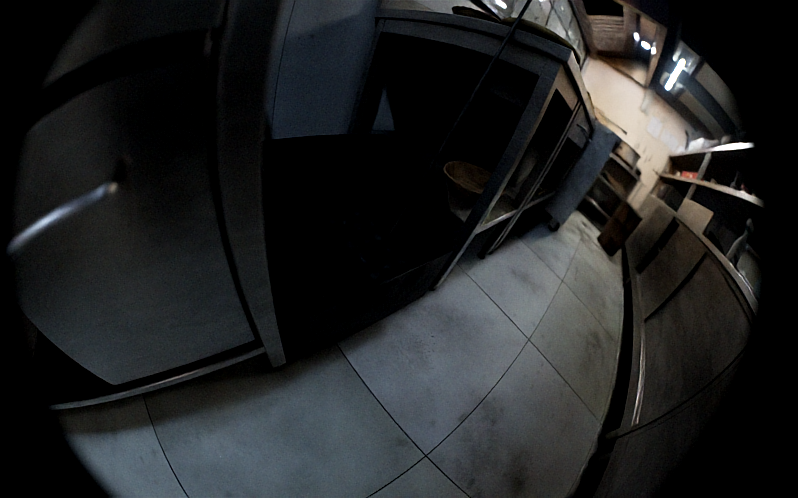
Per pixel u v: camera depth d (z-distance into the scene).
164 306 0.200
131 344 0.180
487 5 0.765
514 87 0.794
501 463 0.426
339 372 0.567
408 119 1.178
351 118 0.942
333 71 0.765
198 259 0.204
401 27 0.607
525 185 0.820
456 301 0.853
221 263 0.229
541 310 0.932
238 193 0.180
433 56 0.946
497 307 0.882
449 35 0.506
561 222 1.434
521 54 0.393
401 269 0.769
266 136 0.799
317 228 0.779
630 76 1.478
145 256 0.153
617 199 2.346
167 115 0.105
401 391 0.568
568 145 1.239
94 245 0.100
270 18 0.097
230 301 0.276
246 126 0.146
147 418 0.258
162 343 0.225
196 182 0.157
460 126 1.471
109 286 0.129
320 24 0.587
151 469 0.154
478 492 0.354
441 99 1.198
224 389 0.427
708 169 0.577
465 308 0.839
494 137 1.662
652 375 0.448
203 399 0.383
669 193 1.308
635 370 0.563
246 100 0.132
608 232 1.748
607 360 0.780
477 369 0.664
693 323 0.343
